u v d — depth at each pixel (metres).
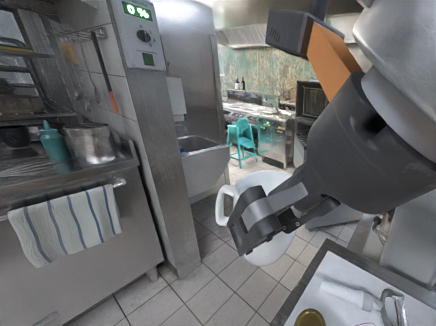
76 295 0.819
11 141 0.834
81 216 0.736
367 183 0.076
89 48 0.875
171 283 1.143
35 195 0.661
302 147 1.321
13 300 0.674
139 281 1.137
